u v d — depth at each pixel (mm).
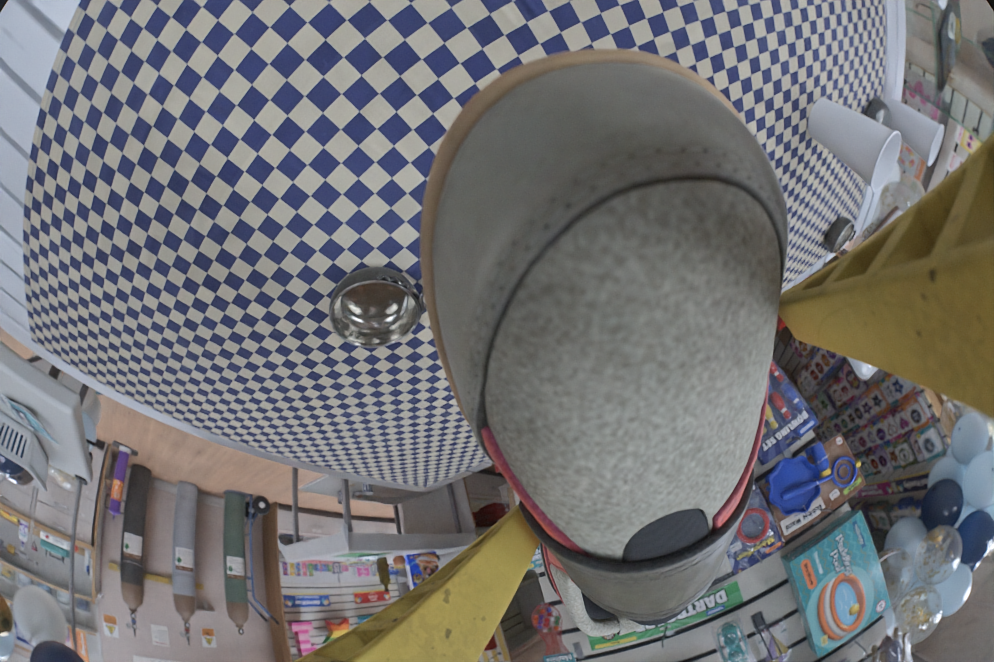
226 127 144
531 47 166
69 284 139
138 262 175
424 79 170
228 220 194
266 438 439
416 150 208
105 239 142
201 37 90
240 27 99
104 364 223
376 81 162
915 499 726
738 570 480
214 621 1549
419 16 136
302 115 162
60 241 109
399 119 187
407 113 185
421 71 165
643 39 166
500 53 166
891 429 947
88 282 154
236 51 110
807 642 329
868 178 177
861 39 116
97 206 120
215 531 2179
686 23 153
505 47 163
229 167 165
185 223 177
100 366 222
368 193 222
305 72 141
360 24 129
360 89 163
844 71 162
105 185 115
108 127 89
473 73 174
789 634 375
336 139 183
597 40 166
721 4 135
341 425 459
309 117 165
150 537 1508
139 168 126
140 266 179
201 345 270
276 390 360
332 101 162
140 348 236
